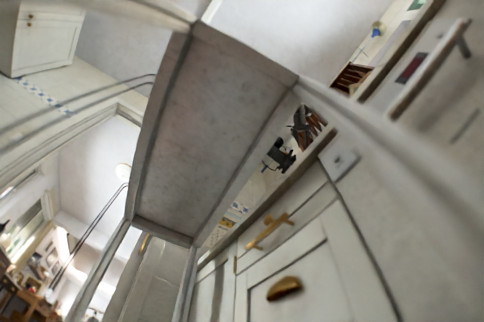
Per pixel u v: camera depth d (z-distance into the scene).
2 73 0.840
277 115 0.452
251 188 1.832
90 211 3.009
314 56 1.741
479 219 0.056
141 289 0.673
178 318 0.472
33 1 0.059
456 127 0.191
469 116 0.176
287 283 0.326
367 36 1.595
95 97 1.412
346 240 0.292
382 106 0.341
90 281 0.423
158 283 0.742
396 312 0.166
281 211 0.513
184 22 0.317
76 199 2.868
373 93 0.391
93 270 0.448
